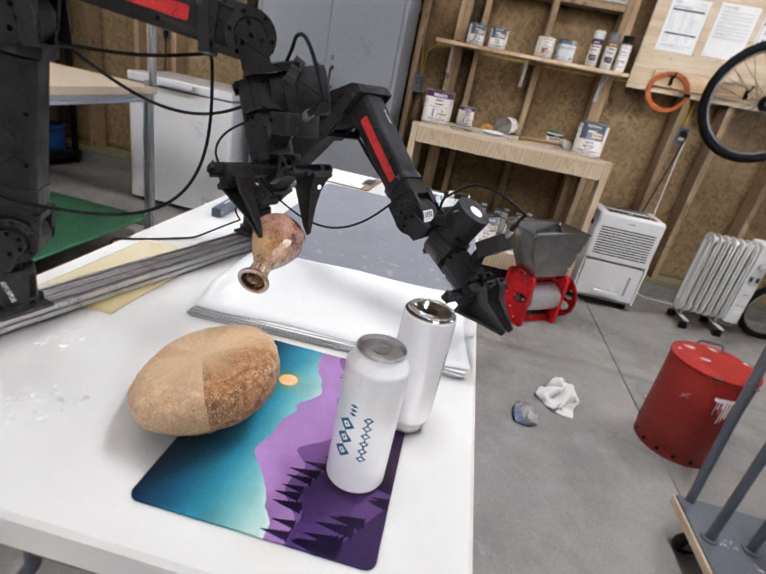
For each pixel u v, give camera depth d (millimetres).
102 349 695
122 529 460
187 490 507
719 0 2926
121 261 946
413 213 838
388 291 994
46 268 2391
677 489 1793
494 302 827
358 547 484
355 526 505
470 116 3306
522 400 2119
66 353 673
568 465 1795
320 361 762
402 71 3148
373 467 525
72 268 890
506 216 3475
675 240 3618
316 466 568
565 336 2779
